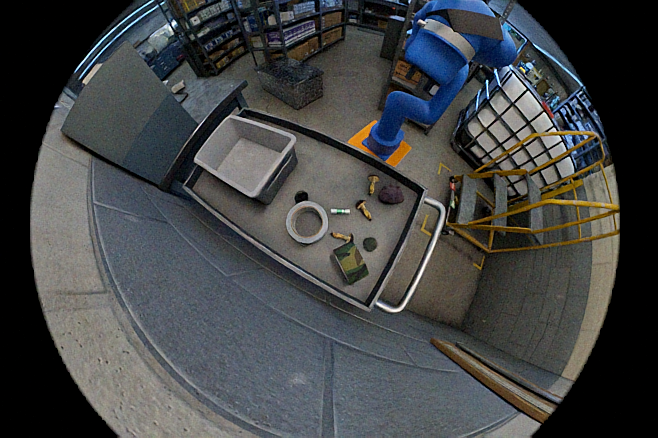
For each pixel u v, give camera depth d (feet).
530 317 1.380
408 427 0.214
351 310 1.554
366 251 1.521
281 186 1.640
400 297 3.917
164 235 0.704
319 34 4.617
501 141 2.764
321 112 4.904
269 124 1.788
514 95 1.364
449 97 0.891
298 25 3.426
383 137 1.786
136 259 0.362
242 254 1.467
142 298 0.265
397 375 0.572
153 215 0.777
